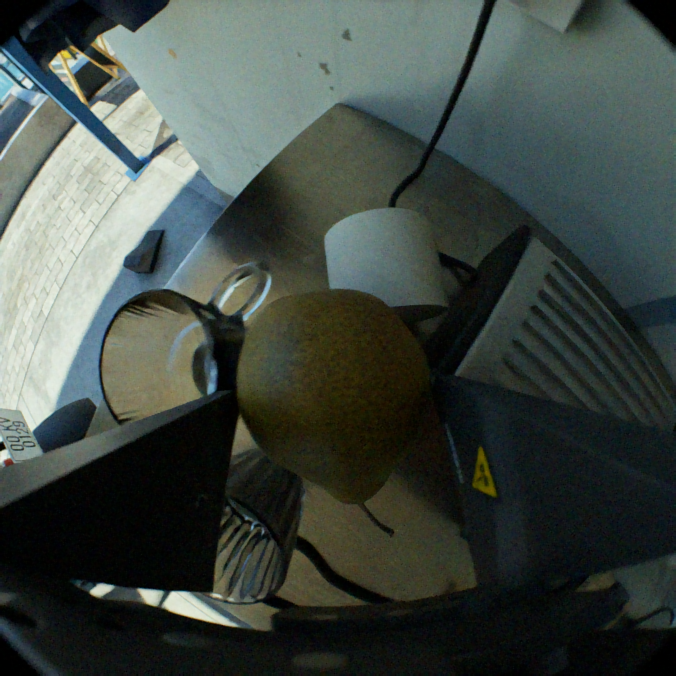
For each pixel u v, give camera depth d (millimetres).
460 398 77
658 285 143
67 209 1086
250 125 370
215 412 86
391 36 132
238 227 220
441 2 87
